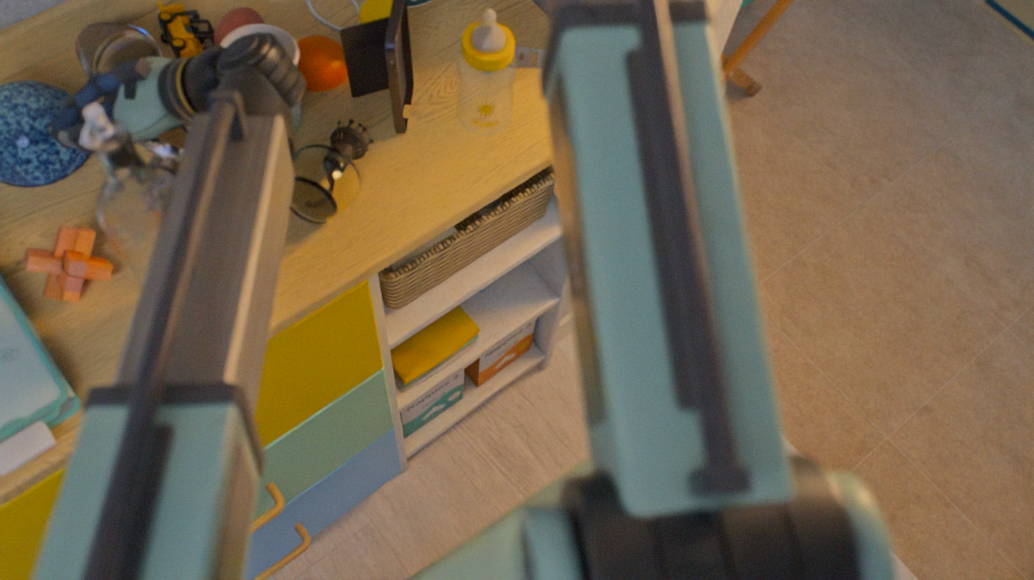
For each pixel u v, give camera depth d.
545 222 1.284
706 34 0.479
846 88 2.245
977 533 1.739
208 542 0.451
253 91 0.726
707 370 0.403
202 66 0.781
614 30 0.474
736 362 0.436
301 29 1.058
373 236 0.936
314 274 0.910
